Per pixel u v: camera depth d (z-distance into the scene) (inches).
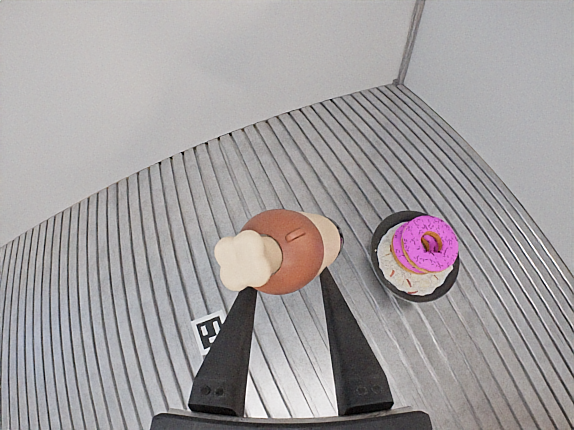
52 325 16.96
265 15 17.86
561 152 14.33
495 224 19.33
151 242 20.94
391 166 23.50
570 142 13.30
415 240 14.93
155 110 20.86
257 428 2.62
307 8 18.53
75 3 10.78
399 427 2.50
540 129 15.52
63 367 15.18
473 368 13.74
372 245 17.49
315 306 17.49
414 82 28.36
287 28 19.62
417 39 24.23
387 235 18.52
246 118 26.58
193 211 22.28
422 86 27.41
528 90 15.16
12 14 9.03
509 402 11.91
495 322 15.14
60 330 16.93
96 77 15.62
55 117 15.99
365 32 22.61
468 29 17.69
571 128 12.84
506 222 19.29
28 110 14.13
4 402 12.85
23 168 17.32
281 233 4.81
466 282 17.12
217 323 17.22
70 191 22.50
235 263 3.97
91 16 11.99
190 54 18.15
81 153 20.03
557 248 16.93
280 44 20.77
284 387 14.71
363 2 19.49
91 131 18.97
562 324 13.82
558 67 11.96
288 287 4.88
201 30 16.85
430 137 25.30
